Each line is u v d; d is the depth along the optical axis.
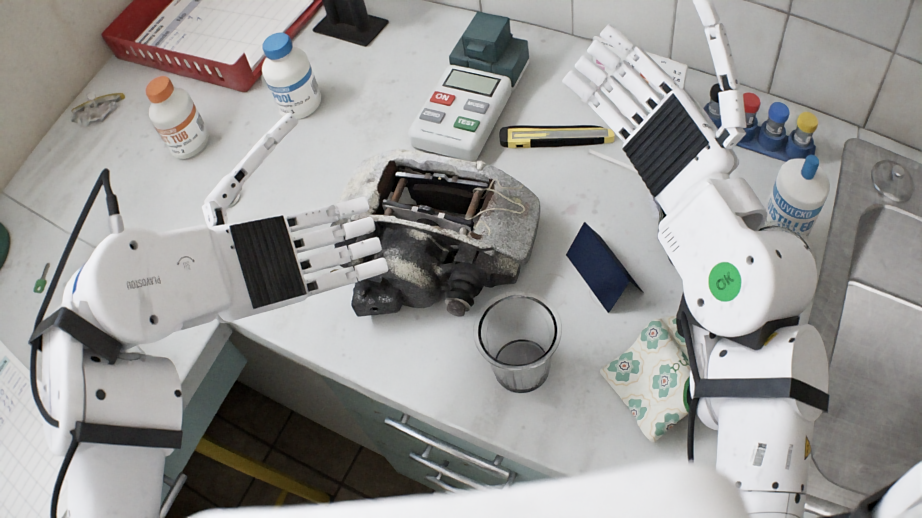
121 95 1.069
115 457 0.442
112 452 0.440
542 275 0.819
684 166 0.580
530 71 0.991
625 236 0.834
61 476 0.396
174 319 0.471
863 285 0.940
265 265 0.589
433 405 0.751
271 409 1.733
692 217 0.529
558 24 1.017
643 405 0.713
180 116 0.918
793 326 0.514
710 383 0.528
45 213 0.968
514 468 0.960
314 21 1.110
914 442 0.808
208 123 1.015
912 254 0.847
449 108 0.918
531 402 0.741
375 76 1.021
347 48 1.062
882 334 0.898
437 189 0.831
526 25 1.045
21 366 0.823
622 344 0.764
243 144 0.982
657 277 0.801
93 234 0.932
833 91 0.861
